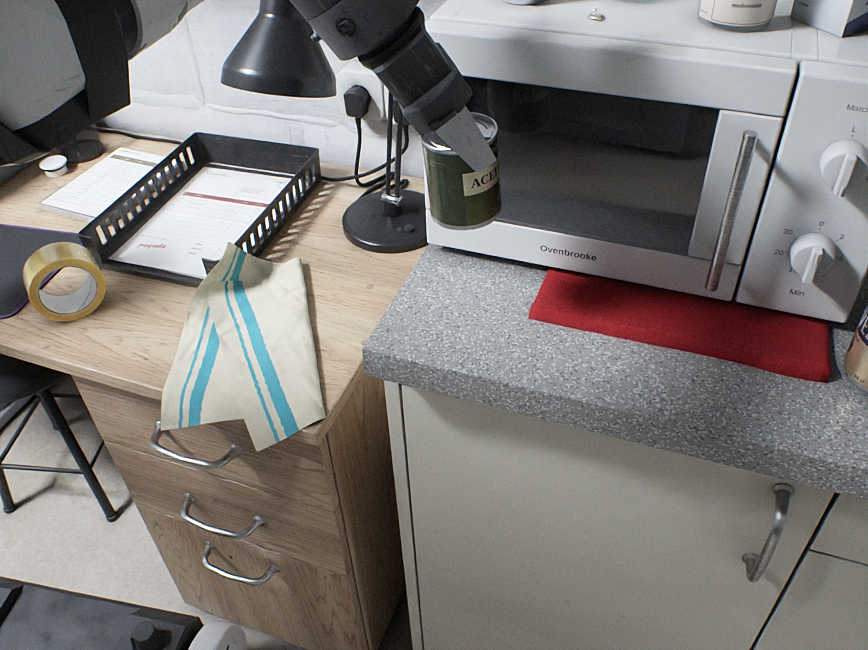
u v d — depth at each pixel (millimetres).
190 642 1329
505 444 870
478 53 726
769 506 782
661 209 771
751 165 700
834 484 677
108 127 1575
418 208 1258
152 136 1531
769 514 789
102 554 1658
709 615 942
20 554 1663
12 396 1434
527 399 750
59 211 1317
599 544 928
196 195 1339
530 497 917
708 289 751
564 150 768
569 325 802
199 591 1460
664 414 709
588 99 725
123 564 1638
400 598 1559
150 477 1217
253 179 1373
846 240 712
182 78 1425
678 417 705
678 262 794
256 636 1507
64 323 1102
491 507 960
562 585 1017
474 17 745
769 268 761
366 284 1145
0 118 396
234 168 1412
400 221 1230
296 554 1204
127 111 1528
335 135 1384
